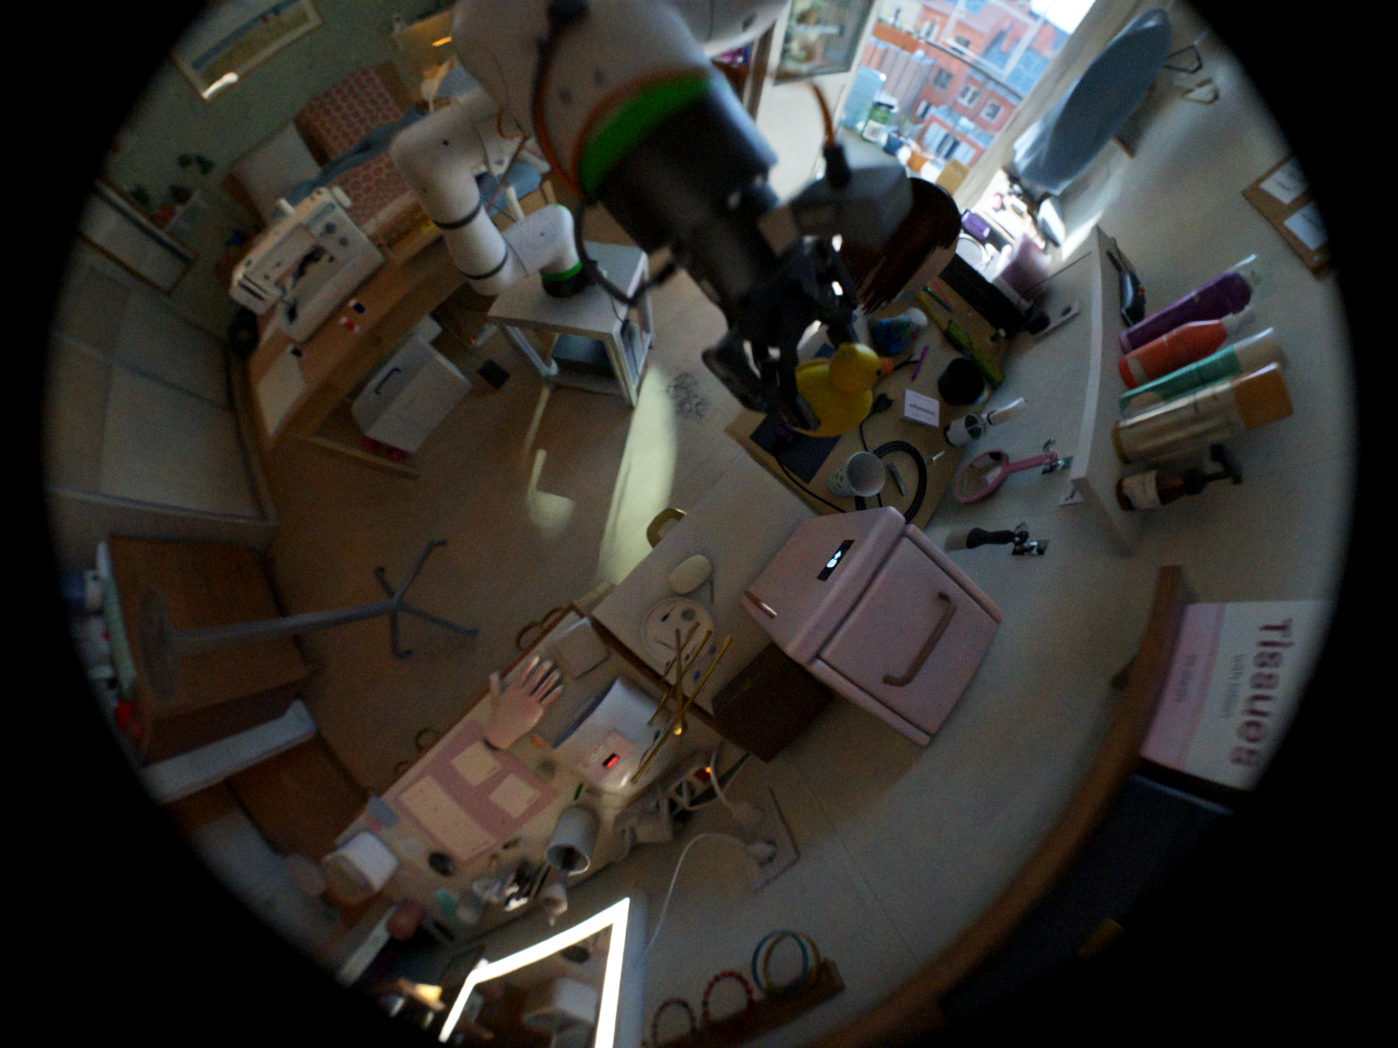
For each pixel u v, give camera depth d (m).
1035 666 0.233
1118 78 0.245
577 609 0.552
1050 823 0.102
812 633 0.284
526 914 0.232
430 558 1.210
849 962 0.091
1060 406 0.462
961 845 0.141
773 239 0.161
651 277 0.174
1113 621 0.183
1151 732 0.061
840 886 0.175
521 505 1.312
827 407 0.258
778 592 0.410
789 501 0.592
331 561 1.135
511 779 0.433
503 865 0.357
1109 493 0.209
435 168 0.322
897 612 0.293
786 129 1.280
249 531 0.941
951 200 0.390
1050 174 0.578
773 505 0.588
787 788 0.363
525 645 1.154
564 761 0.406
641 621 0.519
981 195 1.256
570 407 1.444
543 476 1.353
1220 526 0.116
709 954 0.152
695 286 1.668
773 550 0.566
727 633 0.522
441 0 0.964
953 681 0.272
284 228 0.461
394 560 1.185
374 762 0.867
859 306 0.778
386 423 1.097
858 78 1.890
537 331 1.359
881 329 0.706
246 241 0.988
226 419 1.061
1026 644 0.263
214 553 0.711
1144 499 0.178
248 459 1.120
